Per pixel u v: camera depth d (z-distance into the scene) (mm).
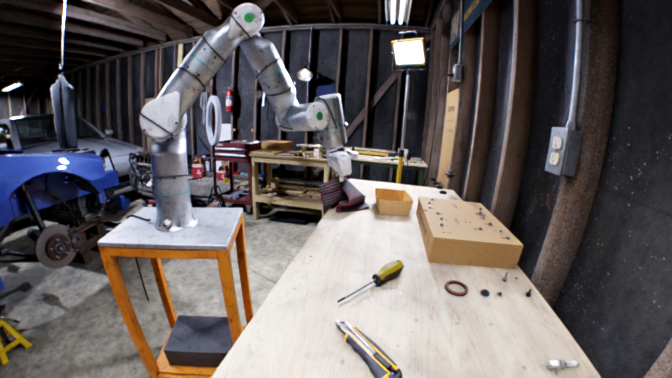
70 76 4224
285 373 337
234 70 3493
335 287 564
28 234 1114
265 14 3100
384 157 2719
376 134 3484
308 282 575
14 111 3897
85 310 1178
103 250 639
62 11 1758
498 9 1036
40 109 4601
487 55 1118
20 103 4012
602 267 430
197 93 681
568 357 336
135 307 1326
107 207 1793
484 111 1200
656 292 280
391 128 3427
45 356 794
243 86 3617
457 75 1514
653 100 310
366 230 880
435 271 643
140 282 1569
